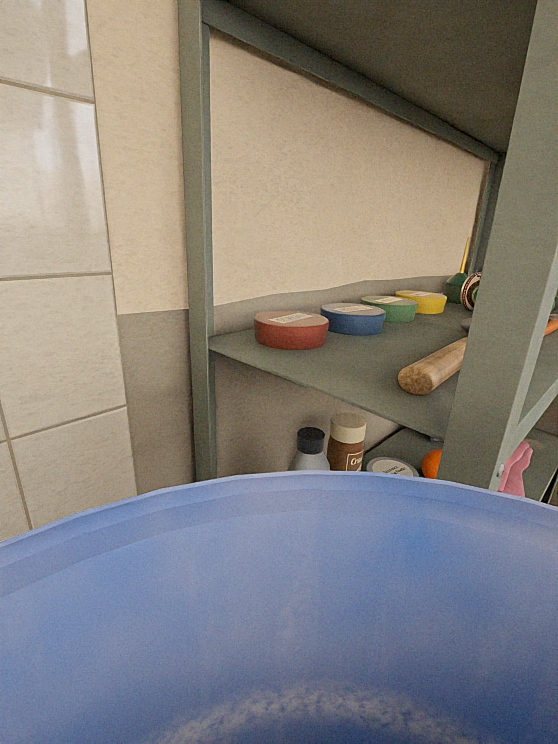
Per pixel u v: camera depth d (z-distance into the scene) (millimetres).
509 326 221
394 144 679
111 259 386
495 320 225
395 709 155
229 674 146
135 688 129
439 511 136
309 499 139
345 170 605
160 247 422
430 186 814
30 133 309
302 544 139
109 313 399
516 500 128
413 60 486
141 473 489
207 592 134
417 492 139
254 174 484
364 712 158
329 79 500
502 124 735
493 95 589
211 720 148
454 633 140
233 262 500
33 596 104
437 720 150
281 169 513
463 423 253
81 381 398
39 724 110
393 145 678
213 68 407
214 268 481
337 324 523
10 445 367
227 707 149
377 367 401
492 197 1015
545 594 125
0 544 100
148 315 435
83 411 408
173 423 503
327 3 371
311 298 633
